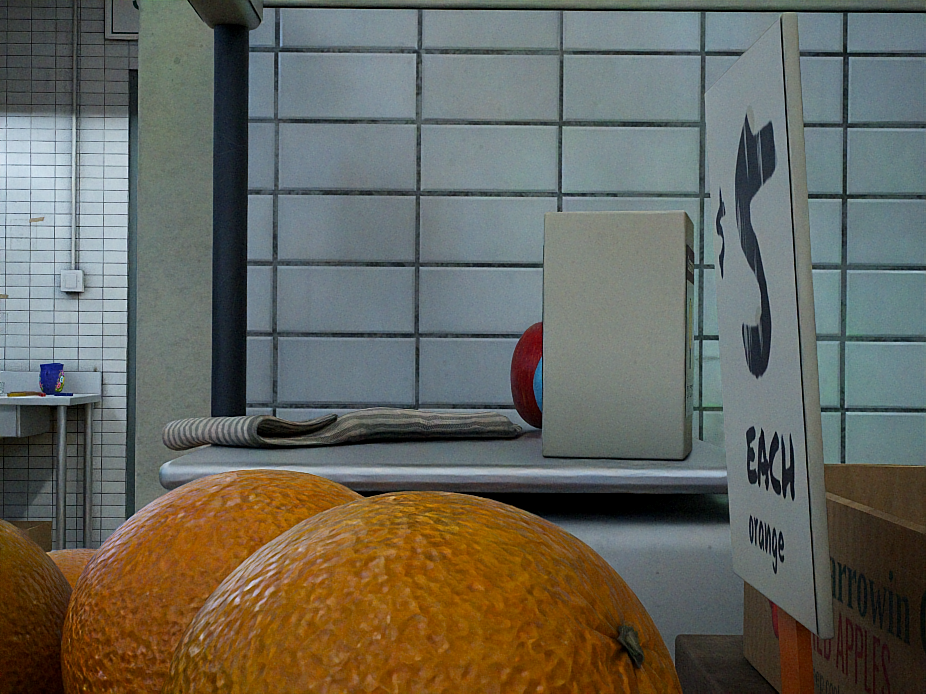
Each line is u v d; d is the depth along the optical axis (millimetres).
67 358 6134
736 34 1048
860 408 1047
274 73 1045
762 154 307
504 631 185
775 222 298
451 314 1046
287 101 1045
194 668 198
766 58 298
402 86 1046
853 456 1047
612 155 1047
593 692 186
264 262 1045
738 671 507
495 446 731
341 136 1045
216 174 944
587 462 628
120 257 6137
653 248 642
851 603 383
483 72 1046
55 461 6132
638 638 206
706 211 1047
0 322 6133
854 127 1048
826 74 1048
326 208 1045
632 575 611
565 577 199
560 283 651
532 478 613
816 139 1048
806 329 283
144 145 1054
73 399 5667
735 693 474
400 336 1045
